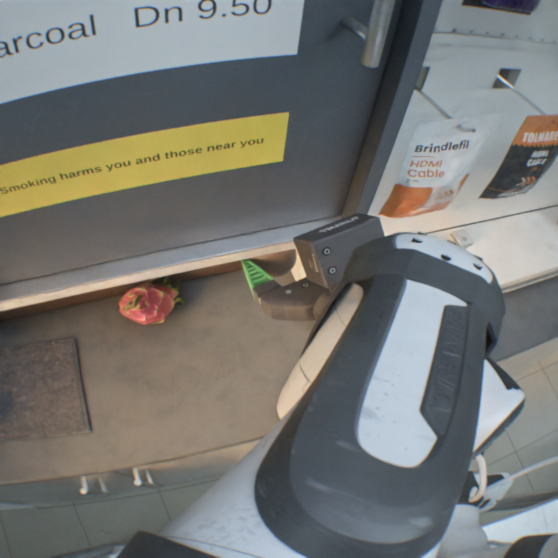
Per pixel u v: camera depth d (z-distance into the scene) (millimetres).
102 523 1283
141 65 273
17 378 700
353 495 110
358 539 100
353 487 113
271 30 277
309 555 101
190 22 254
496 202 844
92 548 1017
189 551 106
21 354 726
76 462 633
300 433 131
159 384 724
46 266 430
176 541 114
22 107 268
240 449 866
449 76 508
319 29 286
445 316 203
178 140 345
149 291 734
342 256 384
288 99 341
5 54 226
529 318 839
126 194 381
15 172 315
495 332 233
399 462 125
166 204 409
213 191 413
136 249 454
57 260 428
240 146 371
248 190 426
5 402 672
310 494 110
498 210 877
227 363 755
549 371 1718
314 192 459
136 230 428
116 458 645
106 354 747
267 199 447
